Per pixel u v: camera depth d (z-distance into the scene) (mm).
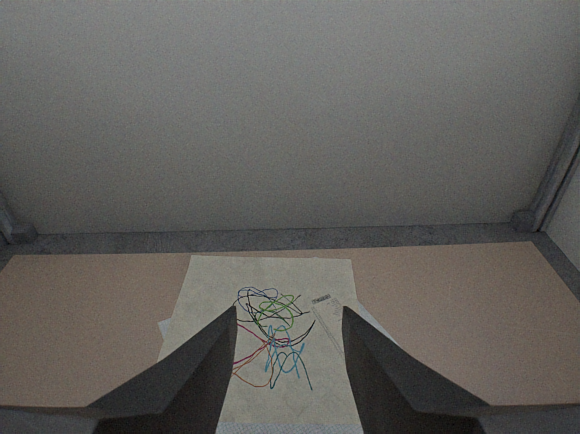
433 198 767
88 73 565
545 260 712
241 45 557
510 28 554
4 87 563
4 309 589
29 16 499
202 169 693
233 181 714
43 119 606
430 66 592
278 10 528
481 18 544
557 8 533
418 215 794
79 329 566
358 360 99
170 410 67
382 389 81
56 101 588
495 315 600
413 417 66
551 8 533
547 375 503
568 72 602
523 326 580
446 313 606
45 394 470
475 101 634
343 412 468
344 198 754
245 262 702
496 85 616
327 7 529
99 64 557
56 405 459
